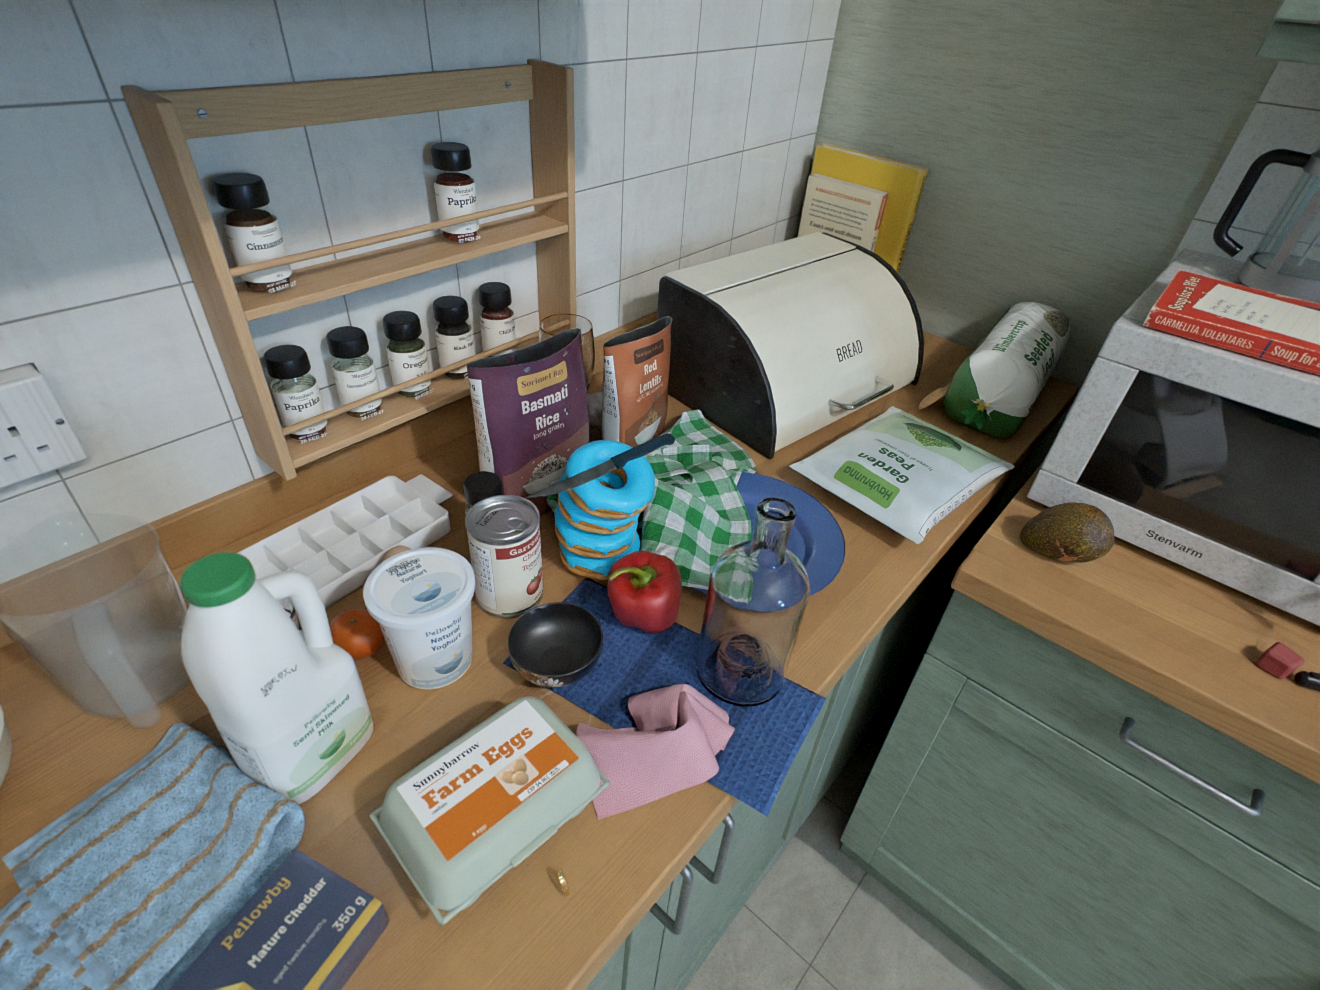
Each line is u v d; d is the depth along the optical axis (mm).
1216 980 959
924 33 1199
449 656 662
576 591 796
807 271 1118
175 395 715
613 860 574
